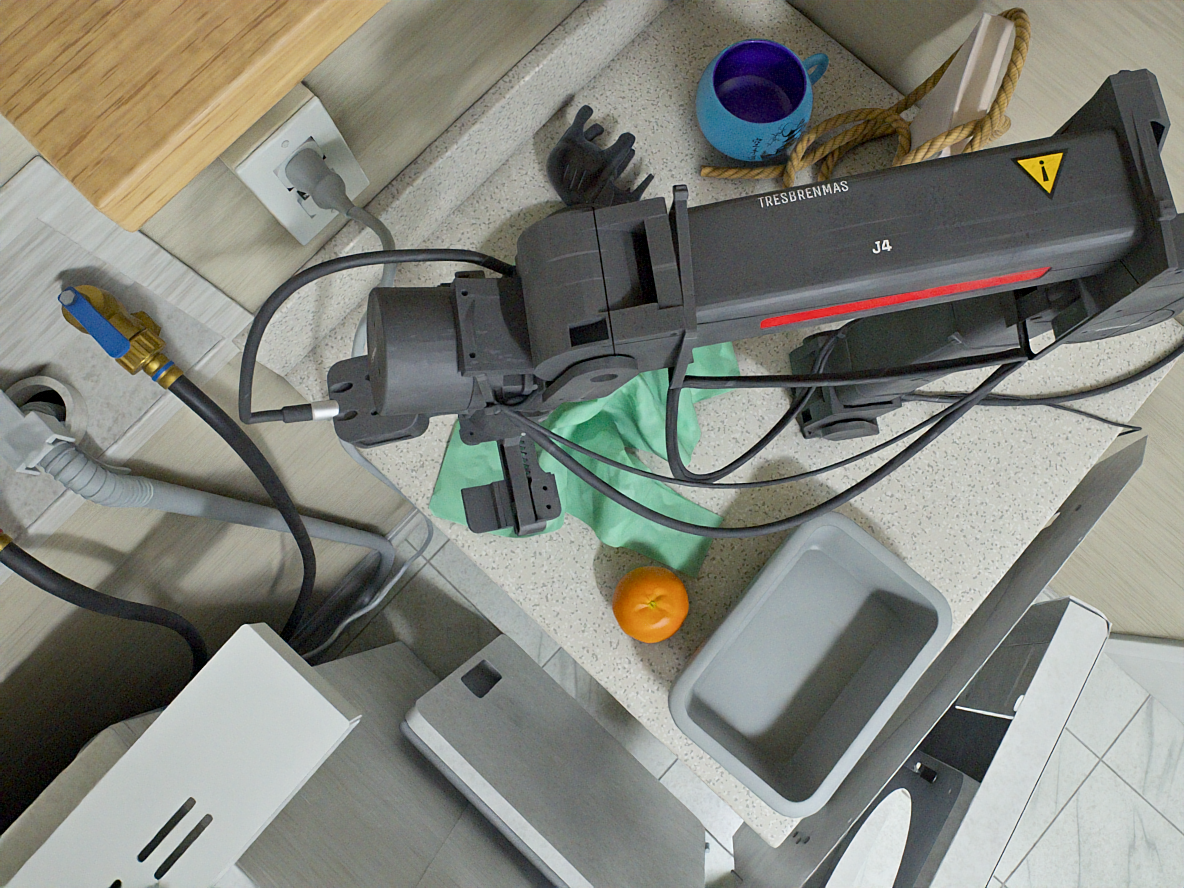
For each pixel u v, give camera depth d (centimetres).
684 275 33.6
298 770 61.2
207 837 60.2
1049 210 32.5
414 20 57.2
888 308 36.2
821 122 80.7
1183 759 157.1
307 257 68.0
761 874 94.6
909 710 91.4
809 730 70.2
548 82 74.8
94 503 68.9
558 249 34.5
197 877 59.7
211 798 60.7
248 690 62.1
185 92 21.7
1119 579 129.7
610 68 81.5
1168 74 59.7
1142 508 108.6
